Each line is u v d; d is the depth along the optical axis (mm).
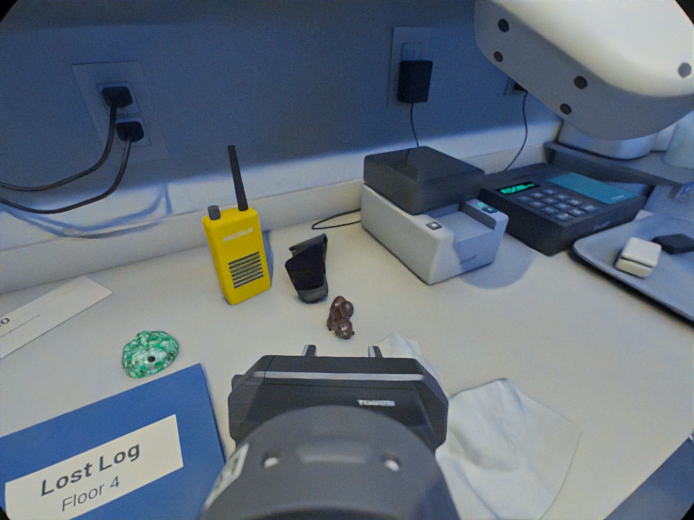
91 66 359
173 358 345
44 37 333
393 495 81
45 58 342
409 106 568
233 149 330
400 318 398
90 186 424
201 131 449
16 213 403
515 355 352
